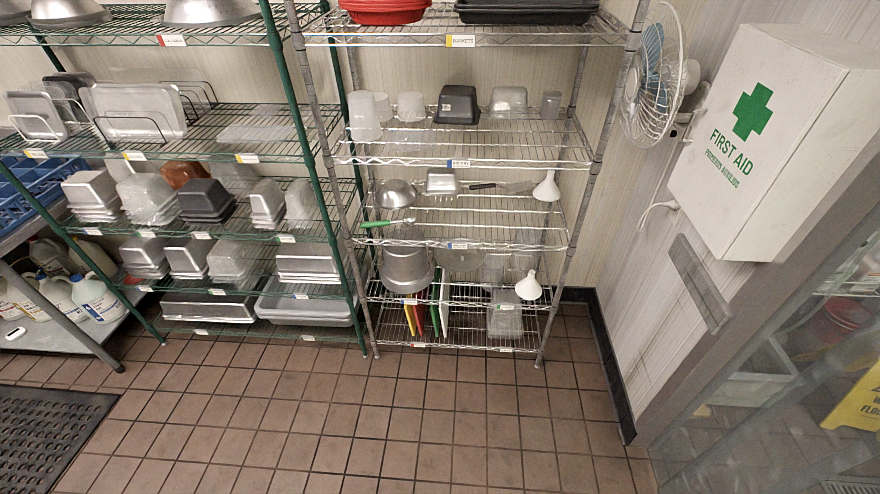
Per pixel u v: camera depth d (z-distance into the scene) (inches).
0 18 43.64
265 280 86.12
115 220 62.33
